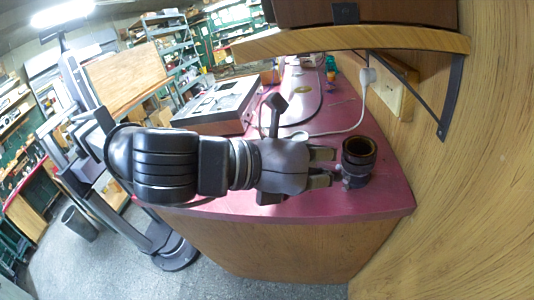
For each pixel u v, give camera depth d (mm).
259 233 403
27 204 1122
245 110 592
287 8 136
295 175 188
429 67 180
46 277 708
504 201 52
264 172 192
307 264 520
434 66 167
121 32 3502
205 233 484
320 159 216
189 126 598
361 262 466
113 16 3125
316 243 393
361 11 121
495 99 68
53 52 1728
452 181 148
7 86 838
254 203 355
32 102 1537
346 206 294
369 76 345
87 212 1403
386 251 348
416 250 211
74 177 571
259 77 792
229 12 5288
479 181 95
